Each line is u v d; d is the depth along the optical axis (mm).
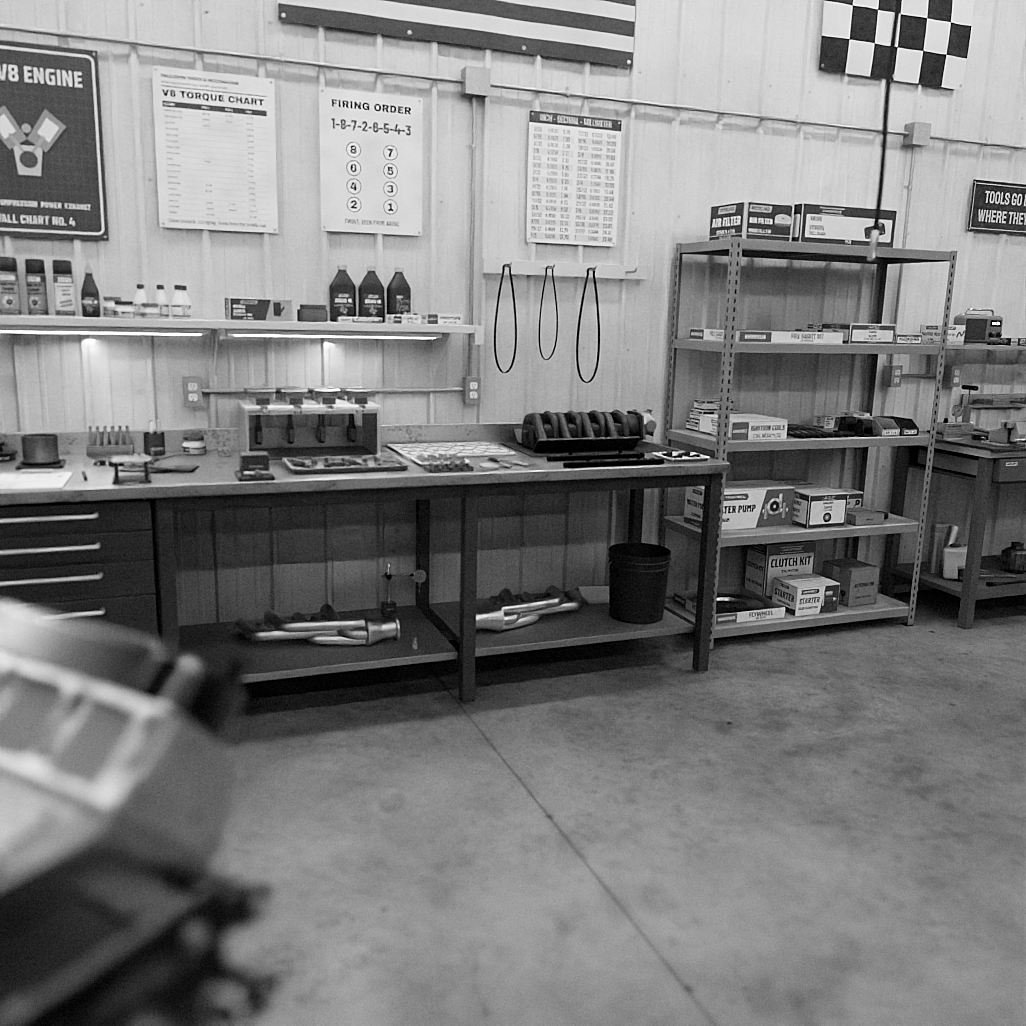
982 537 4637
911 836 2810
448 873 2565
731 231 4106
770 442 4221
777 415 4785
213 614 3971
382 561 4176
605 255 4288
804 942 2319
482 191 4011
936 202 4902
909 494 5210
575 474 3587
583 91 4086
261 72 3604
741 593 4835
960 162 4906
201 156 3583
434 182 3924
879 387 5009
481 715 3572
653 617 4054
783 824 2858
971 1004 2123
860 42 4502
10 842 858
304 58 3666
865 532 4526
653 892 2504
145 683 989
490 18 3858
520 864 2615
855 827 2852
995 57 4852
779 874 2600
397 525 4185
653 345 4470
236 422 3848
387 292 3848
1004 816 2938
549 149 4071
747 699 3787
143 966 796
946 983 2189
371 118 3779
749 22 4315
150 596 3143
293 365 3885
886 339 4372
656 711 3649
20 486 2953
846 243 4215
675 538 4734
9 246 3418
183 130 3543
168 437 3726
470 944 2280
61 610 3051
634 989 2142
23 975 833
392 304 3841
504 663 4105
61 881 853
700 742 3394
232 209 3660
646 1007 2088
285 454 3713
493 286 4126
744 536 4276
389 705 3640
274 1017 2030
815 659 4253
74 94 3393
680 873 2593
